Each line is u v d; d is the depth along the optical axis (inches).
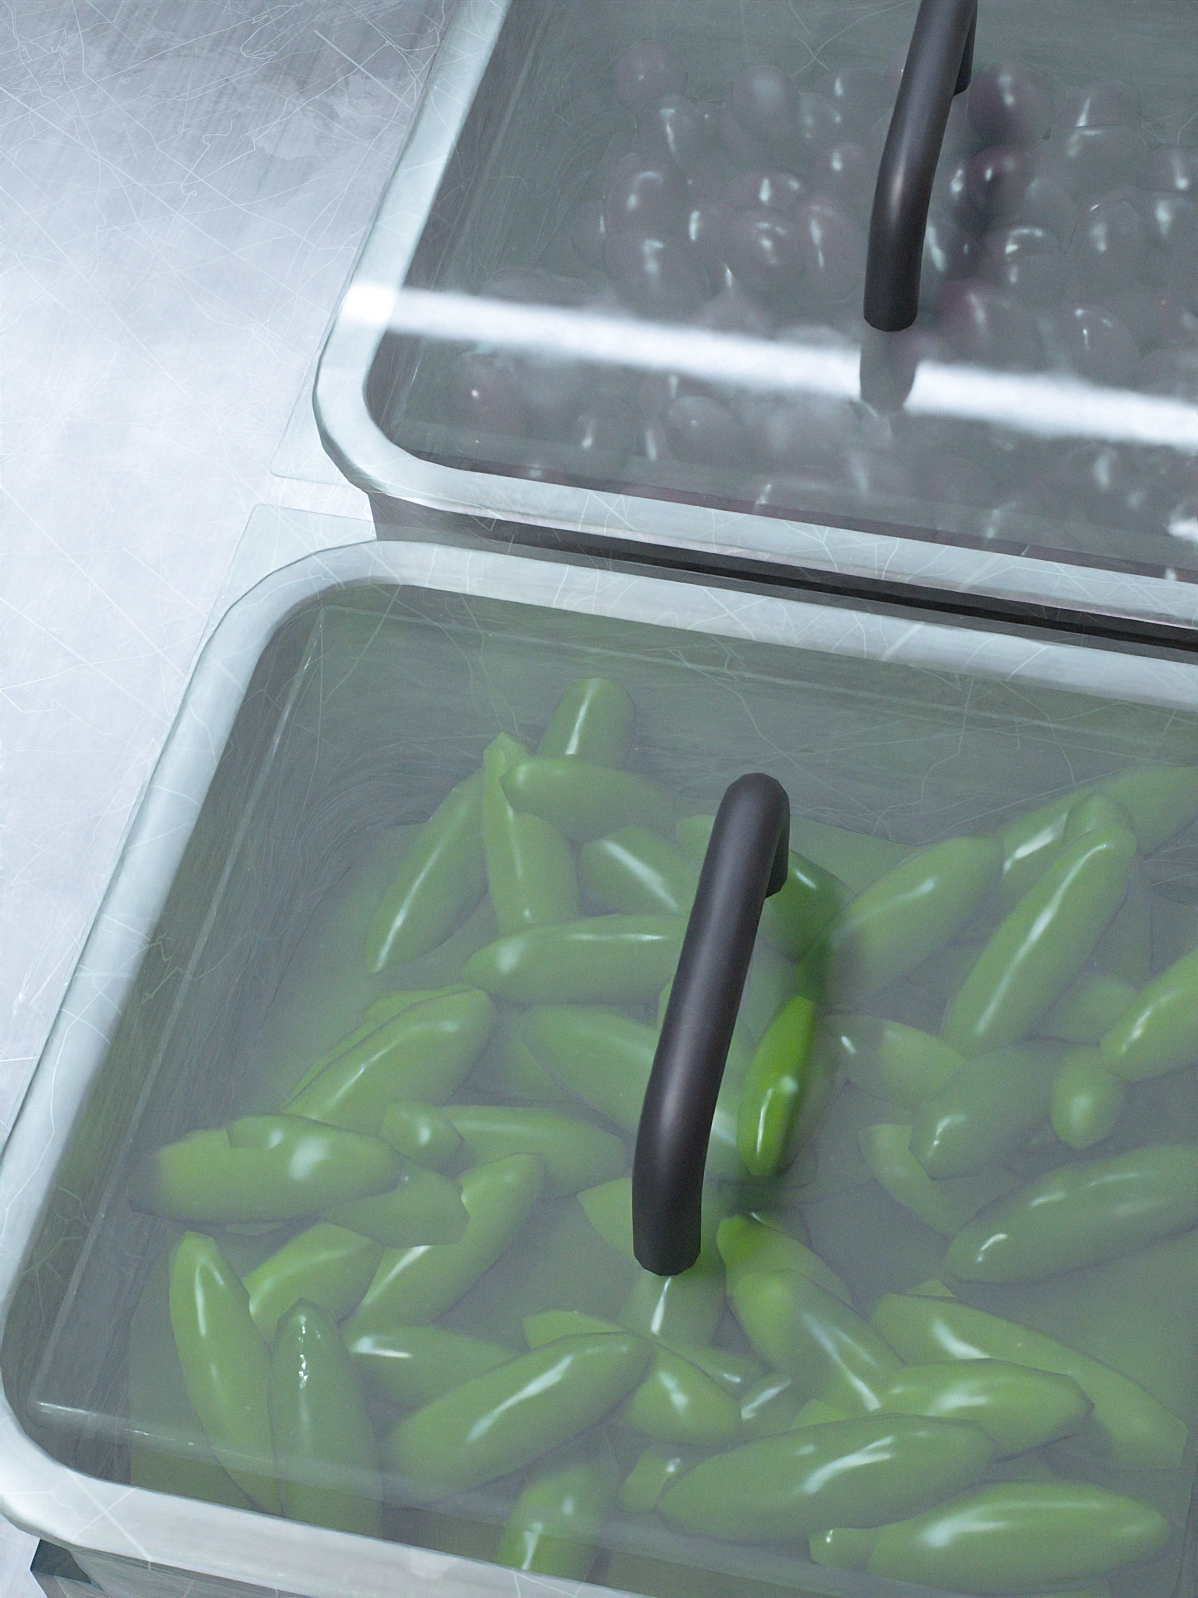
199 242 25.17
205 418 23.89
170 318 24.61
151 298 24.76
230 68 26.56
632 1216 14.43
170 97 26.34
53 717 22.04
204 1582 14.82
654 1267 14.57
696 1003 14.32
